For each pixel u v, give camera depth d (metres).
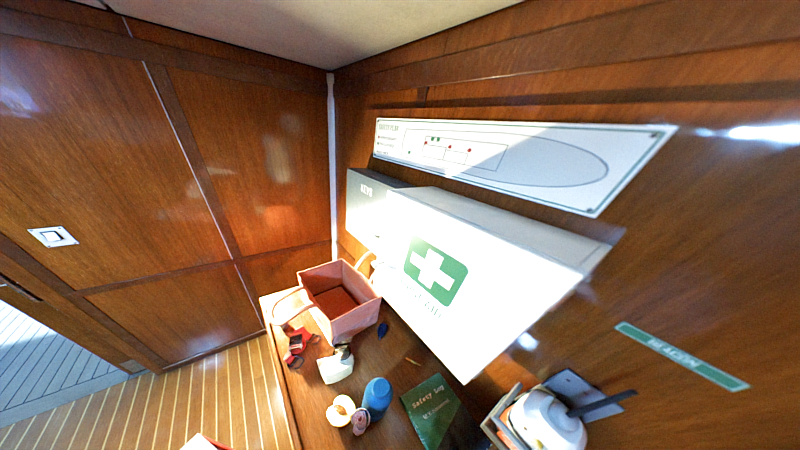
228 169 0.817
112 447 0.930
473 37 0.376
